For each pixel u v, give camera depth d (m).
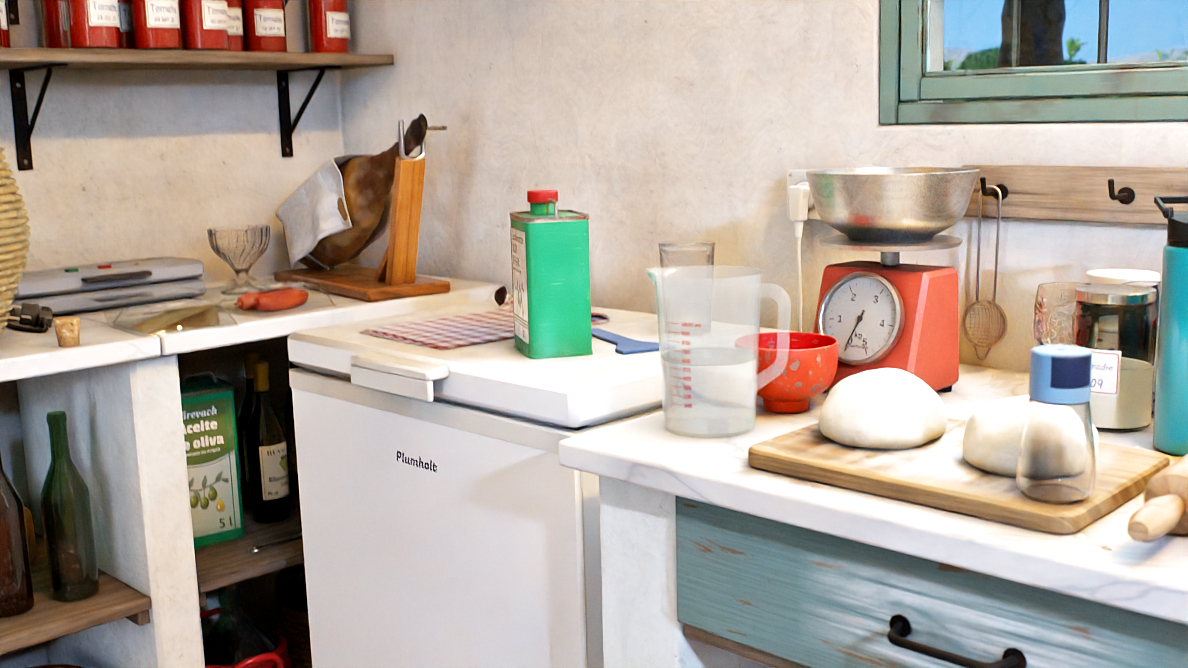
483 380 1.585
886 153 1.743
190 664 1.988
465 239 2.438
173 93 2.401
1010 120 1.607
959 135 1.660
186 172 2.438
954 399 1.488
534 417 1.535
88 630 2.150
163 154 2.400
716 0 1.920
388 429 1.760
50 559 2.112
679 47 1.985
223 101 2.479
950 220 1.452
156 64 2.177
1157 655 0.938
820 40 1.795
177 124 2.414
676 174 2.027
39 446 2.190
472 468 1.634
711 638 1.289
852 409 1.197
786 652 1.200
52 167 2.247
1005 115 1.611
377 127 2.590
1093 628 0.972
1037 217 1.579
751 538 1.211
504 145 2.316
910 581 1.088
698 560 1.266
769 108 1.876
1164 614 0.899
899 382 1.203
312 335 1.879
